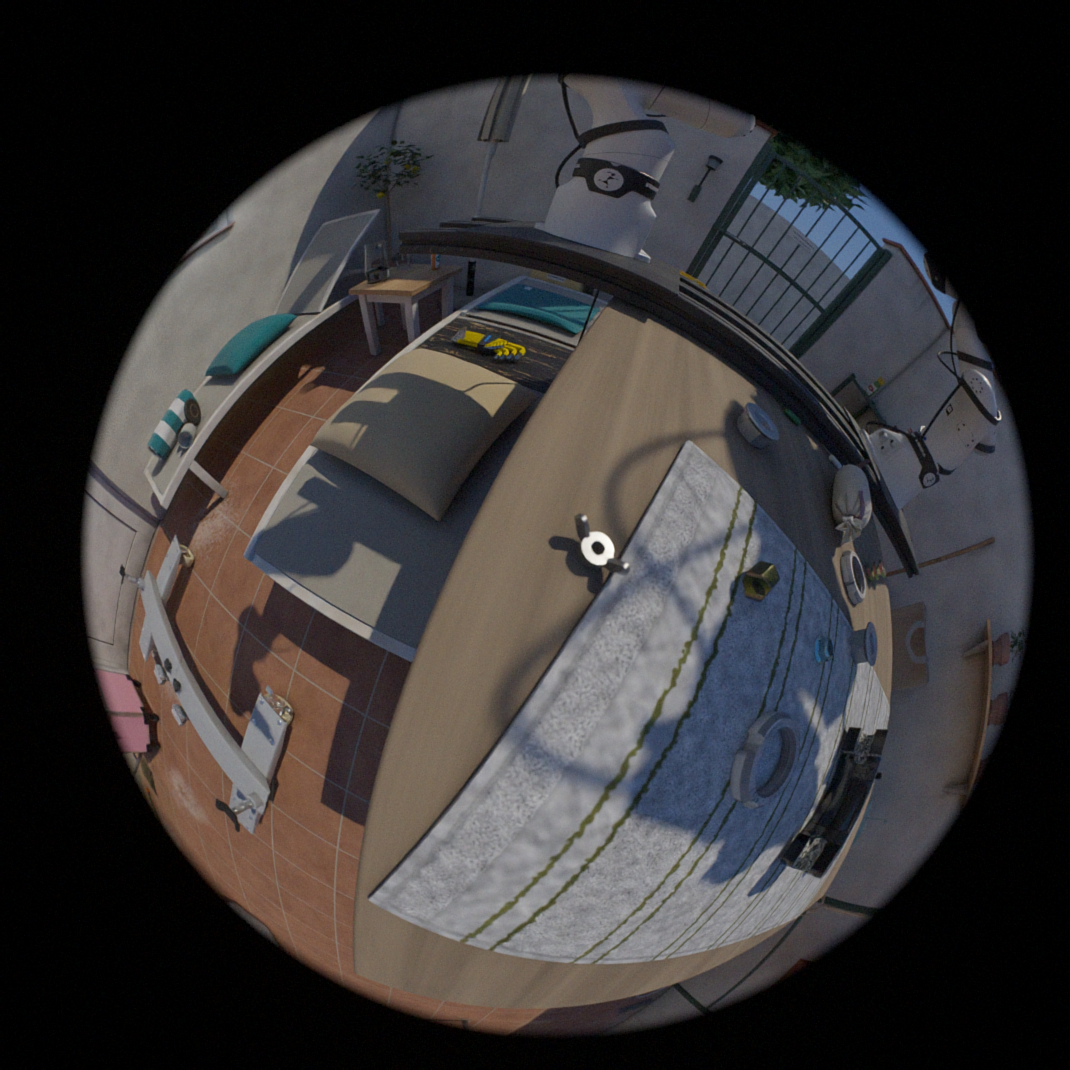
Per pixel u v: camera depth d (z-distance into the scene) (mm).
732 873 77
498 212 882
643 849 81
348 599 457
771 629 136
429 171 483
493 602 109
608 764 94
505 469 131
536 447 139
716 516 151
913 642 487
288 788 431
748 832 90
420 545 530
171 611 394
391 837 64
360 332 1101
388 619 469
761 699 120
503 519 122
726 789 98
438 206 795
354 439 457
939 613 446
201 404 412
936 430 147
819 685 135
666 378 199
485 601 109
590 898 66
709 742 106
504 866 68
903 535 270
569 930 55
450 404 516
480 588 110
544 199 778
